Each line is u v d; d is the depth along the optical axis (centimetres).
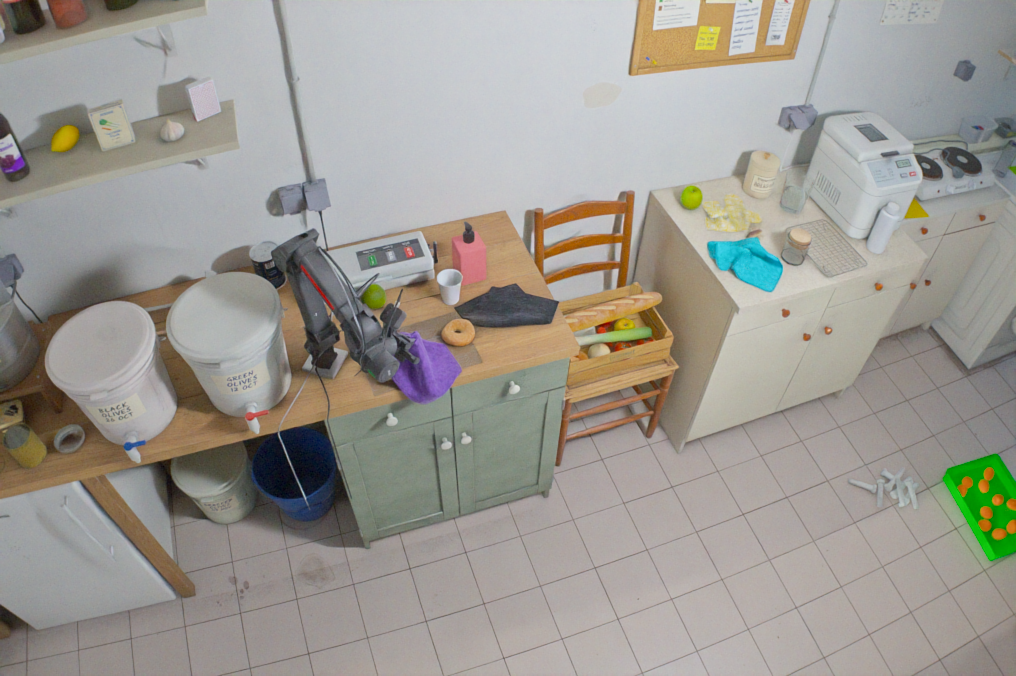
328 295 153.0
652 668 221.8
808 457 276.5
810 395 278.1
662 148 234.9
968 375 305.7
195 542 246.6
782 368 251.9
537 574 243.9
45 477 161.4
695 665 222.2
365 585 239.4
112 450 167.8
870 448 279.2
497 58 190.7
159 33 153.3
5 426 166.6
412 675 219.1
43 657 212.9
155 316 198.1
